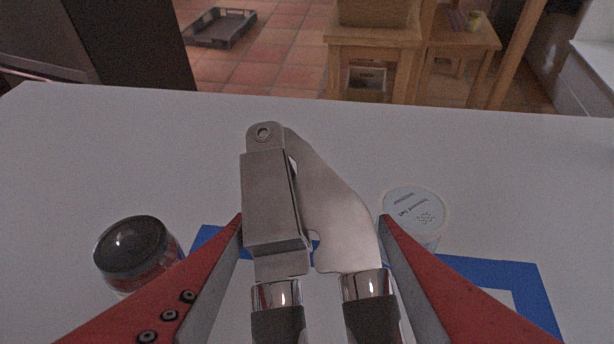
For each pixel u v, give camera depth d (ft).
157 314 0.266
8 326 1.210
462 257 1.384
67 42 4.062
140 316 0.264
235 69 7.535
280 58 7.871
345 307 0.416
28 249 1.439
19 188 1.694
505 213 1.544
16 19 4.132
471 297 0.293
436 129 1.993
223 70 7.497
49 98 2.287
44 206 1.608
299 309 0.423
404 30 4.046
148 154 1.866
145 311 0.270
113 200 1.630
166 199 1.630
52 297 1.286
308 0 10.666
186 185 1.694
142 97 2.282
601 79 5.071
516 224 1.500
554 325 1.189
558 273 1.330
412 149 1.868
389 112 2.122
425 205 1.268
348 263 0.445
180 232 1.492
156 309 0.272
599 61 5.422
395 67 7.495
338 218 0.471
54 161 1.834
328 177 0.497
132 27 4.779
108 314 0.266
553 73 6.493
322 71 7.406
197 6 10.405
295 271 0.448
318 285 1.307
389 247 0.428
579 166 1.756
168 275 0.324
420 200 1.286
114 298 1.280
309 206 0.483
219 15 9.638
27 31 4.207
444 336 0.250
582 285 1.293
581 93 5.632
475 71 7.324
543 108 6.305
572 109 5.791
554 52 6.576
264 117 2.100
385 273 0.422
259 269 0.456
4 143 1.950
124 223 1.124
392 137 1.945
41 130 2.034
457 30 5.628
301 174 0.505
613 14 5.625
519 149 1.857
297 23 9.349
